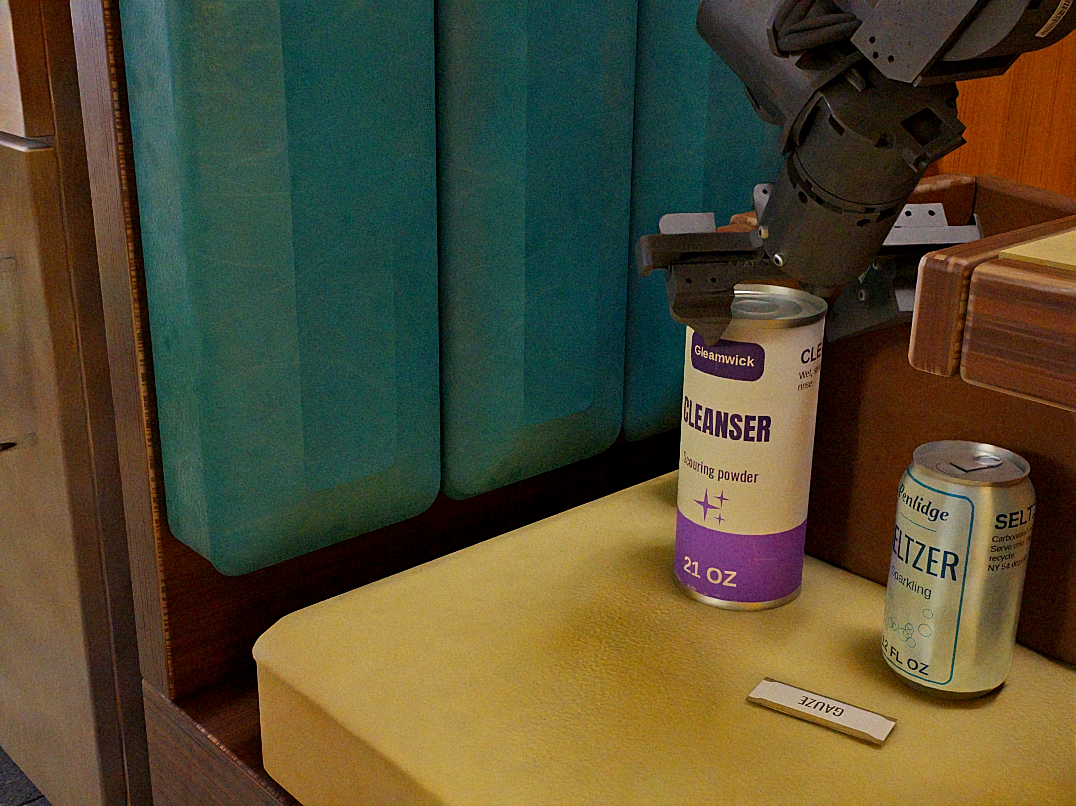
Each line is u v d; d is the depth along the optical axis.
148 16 0.672
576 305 0.874
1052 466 0.681
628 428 0.975
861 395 0.761
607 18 0.827
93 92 0.726
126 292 0.752
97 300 0.888
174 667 0.832
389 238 0.754
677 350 0.966
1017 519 0.627
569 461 0.930
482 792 0.608
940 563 0.636
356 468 0.782
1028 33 0.482
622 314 0.926
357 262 0.743
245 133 0.682
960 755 0.625
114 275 0.759
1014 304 0.336
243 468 0.740
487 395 0.851
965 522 0.624
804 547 0.819
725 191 0.949
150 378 0.768
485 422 0.856
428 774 0.629
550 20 0.794
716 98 0.916
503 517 1.002
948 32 0.477
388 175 0.742
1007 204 0.989
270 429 0.739
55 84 0.832
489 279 0.825
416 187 0.767
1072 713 0.663
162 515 0.797
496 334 0.839
